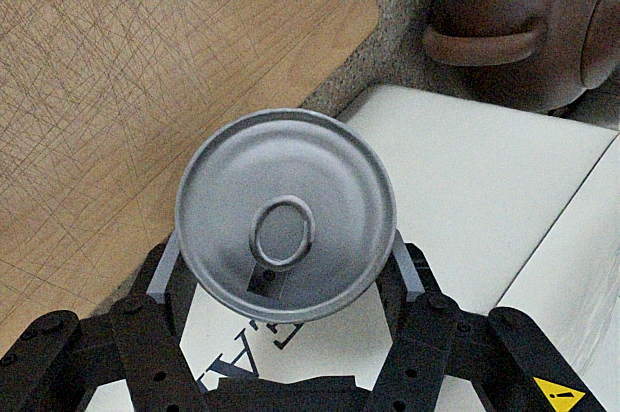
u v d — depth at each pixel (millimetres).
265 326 220
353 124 300
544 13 268
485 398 116
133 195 211
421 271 139
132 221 216
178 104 210
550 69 284
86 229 202
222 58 216
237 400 92
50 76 170
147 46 190
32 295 196
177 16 194
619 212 205
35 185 181
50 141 179
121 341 104
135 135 201
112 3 175
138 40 187
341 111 317
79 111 182
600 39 272
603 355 426
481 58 253
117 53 183
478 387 120
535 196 211
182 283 137
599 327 290
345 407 91
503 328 111
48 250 194
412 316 114
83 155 189
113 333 110
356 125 298
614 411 395
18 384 93
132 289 129
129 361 93
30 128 172
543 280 185
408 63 351
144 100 198
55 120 177
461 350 115
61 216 192
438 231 218
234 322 229
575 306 203
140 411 83
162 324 110
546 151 226
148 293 122
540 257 188
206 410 83
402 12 324
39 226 188
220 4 206
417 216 229
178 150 218
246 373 207
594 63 283
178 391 87
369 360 189
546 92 300
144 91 197
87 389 114
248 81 231
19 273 189
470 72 315
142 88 196
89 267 209
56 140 180
